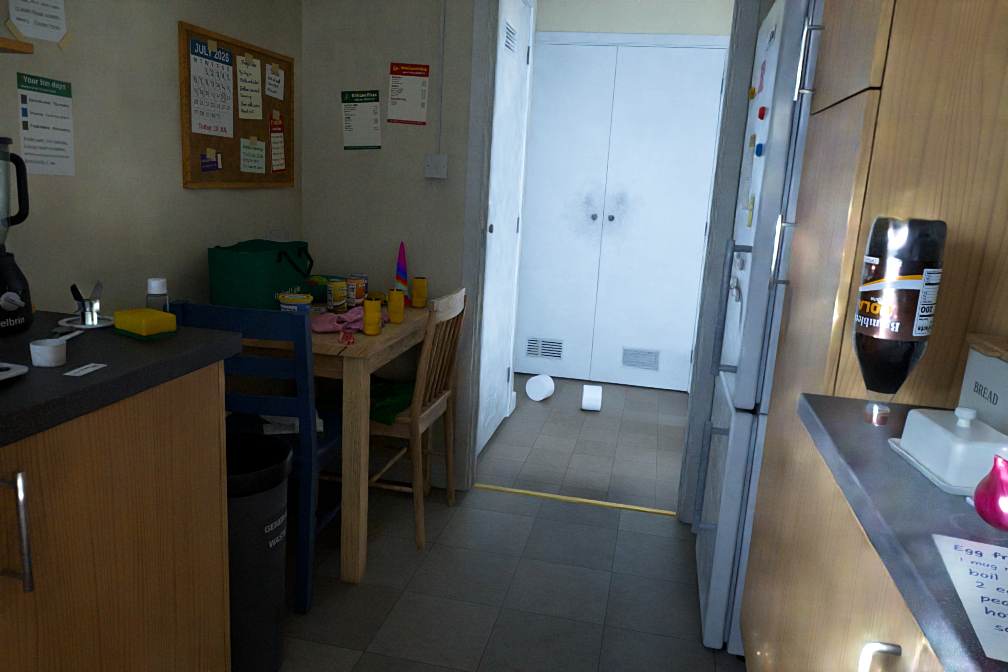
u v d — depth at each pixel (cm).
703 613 200.9
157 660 131.5
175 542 133.3
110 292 188.5
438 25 259.7
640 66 417.6
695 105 415.5
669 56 413.4
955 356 118.4
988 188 112.9
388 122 270.1
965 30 109.5
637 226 434.9
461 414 284.7
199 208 221.2
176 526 133.1
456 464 289.2
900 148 114.3
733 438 182.2
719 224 251.6
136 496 121.6
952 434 85.4
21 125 157.7
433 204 272.5
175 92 205.4
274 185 259.2
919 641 64.4
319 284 271.5
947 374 119.2
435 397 257.5
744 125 244.0
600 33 417.2
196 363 127.5
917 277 99.0
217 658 151.2
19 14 154.6
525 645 197.5
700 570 221.0
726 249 177.5
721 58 408.1
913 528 74.3
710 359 261.0
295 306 210.0
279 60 255.3
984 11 108.6
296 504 270.8
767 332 176.8
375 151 273.2
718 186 250.7
